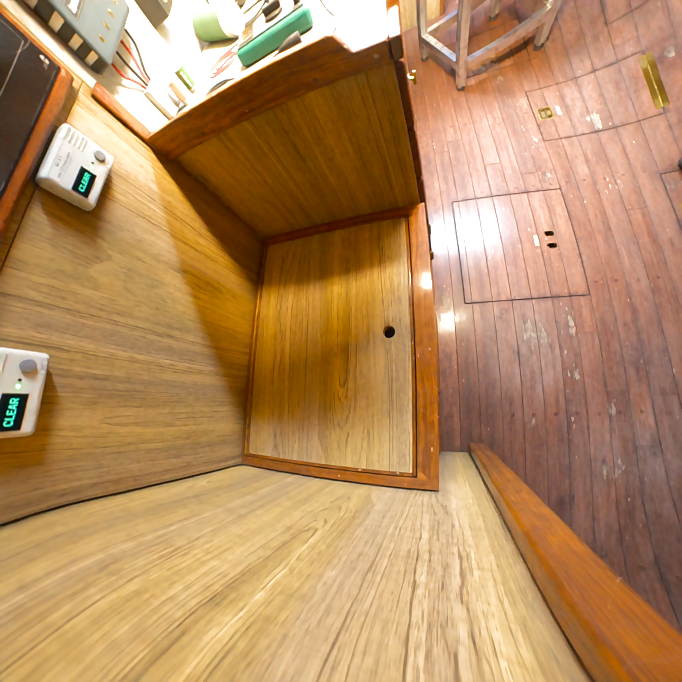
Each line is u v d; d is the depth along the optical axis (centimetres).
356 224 66.4
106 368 36.5
